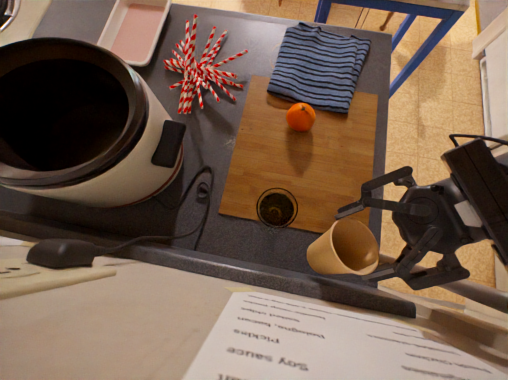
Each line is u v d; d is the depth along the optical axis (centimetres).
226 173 43.5
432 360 14.8
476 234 20.5
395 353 14.9
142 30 52.2
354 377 10.7
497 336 20.7
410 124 146.9
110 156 26.5
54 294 13.6
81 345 9.1
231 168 43.5
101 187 29.6
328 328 17.5
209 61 49.5
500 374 14.5
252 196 42.0
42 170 35.1
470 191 16.8
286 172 43.1
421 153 141.6
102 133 40.1
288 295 27.4
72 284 15.9
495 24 146.0
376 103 46.7
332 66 48.3
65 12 54.7
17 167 29.5
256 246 39.9
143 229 41.0
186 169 43.8
